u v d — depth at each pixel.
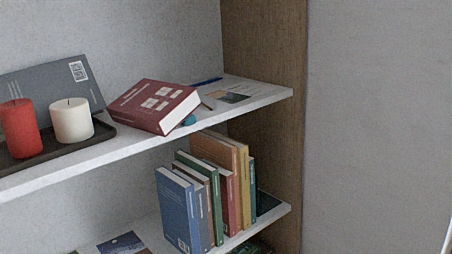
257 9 0.910
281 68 0.908
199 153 0.951
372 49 0.746
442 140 0.689
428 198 0.746
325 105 0.877
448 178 0.699
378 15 0.713
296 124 0.926
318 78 0.868
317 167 0.955
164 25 0.913
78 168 0.590
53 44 0.753
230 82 0.981
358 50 0.770
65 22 0.757
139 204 1.006
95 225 0.933
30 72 0.705
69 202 0.870
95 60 0.822
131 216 0.999
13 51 0.702
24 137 0.597
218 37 1.033
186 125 0.701
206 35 1.004
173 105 0.669
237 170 0.871
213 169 0.819
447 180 0.702
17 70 0.692
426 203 0.752
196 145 0.950
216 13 1.007
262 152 1.058
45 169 0.575
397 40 0.700
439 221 0.738
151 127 0.667
